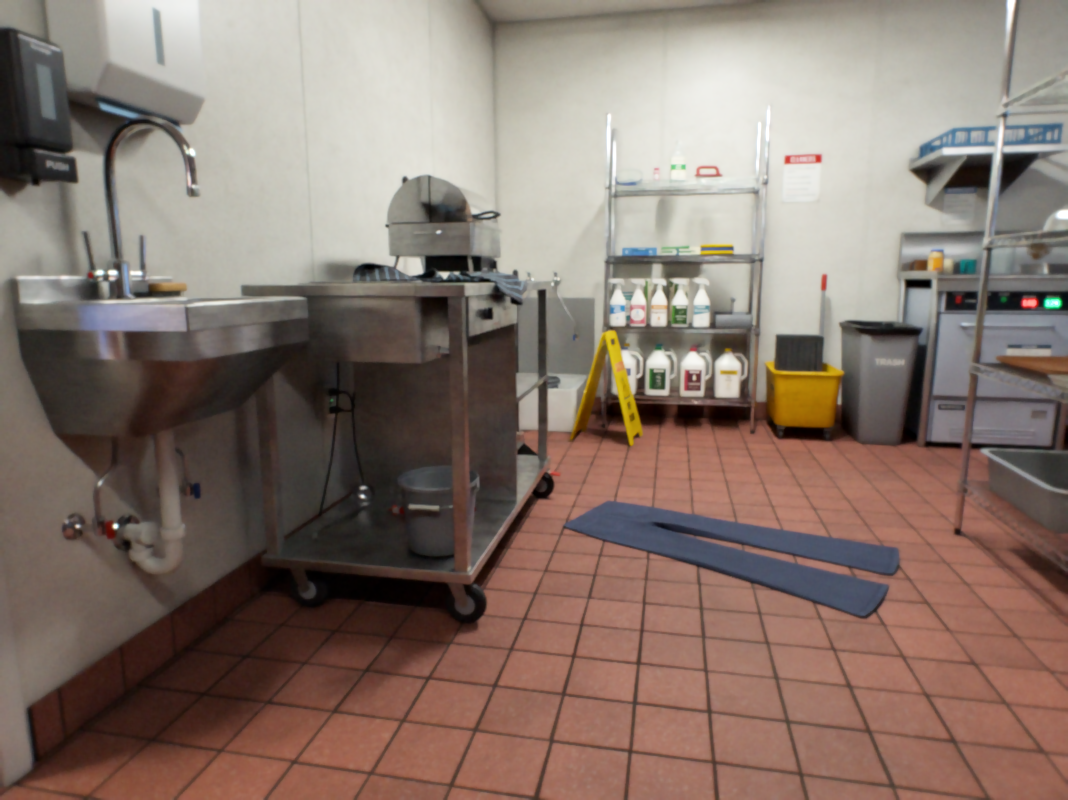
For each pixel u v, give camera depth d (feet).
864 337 12.063
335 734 4.581
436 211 7.712
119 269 4.596
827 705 4.870
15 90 3.761
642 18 13.766
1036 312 11.370
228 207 6.040
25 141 3.823
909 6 12.798
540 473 8.799
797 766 4.269
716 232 14.162
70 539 4.530
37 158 3.856
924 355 12.395
